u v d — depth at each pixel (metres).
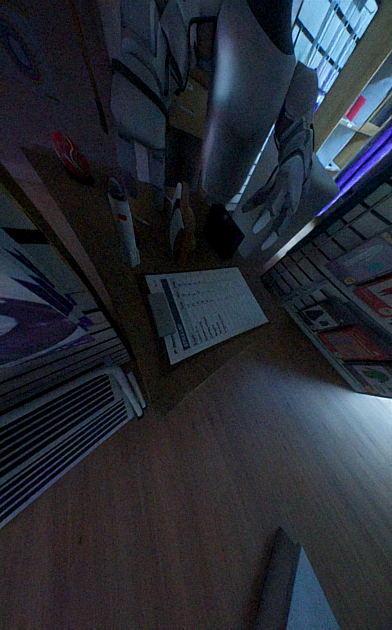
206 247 0.474
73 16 0.932
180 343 0.293
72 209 0.350
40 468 0.599
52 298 0.151
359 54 1.799
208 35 0.459
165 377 0.263
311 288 1.409
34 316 0.135
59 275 0.200
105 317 0.337
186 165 1.469
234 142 0.516
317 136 2.045
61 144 0.347
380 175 0.985
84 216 0.353
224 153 0.541
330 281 1.413
